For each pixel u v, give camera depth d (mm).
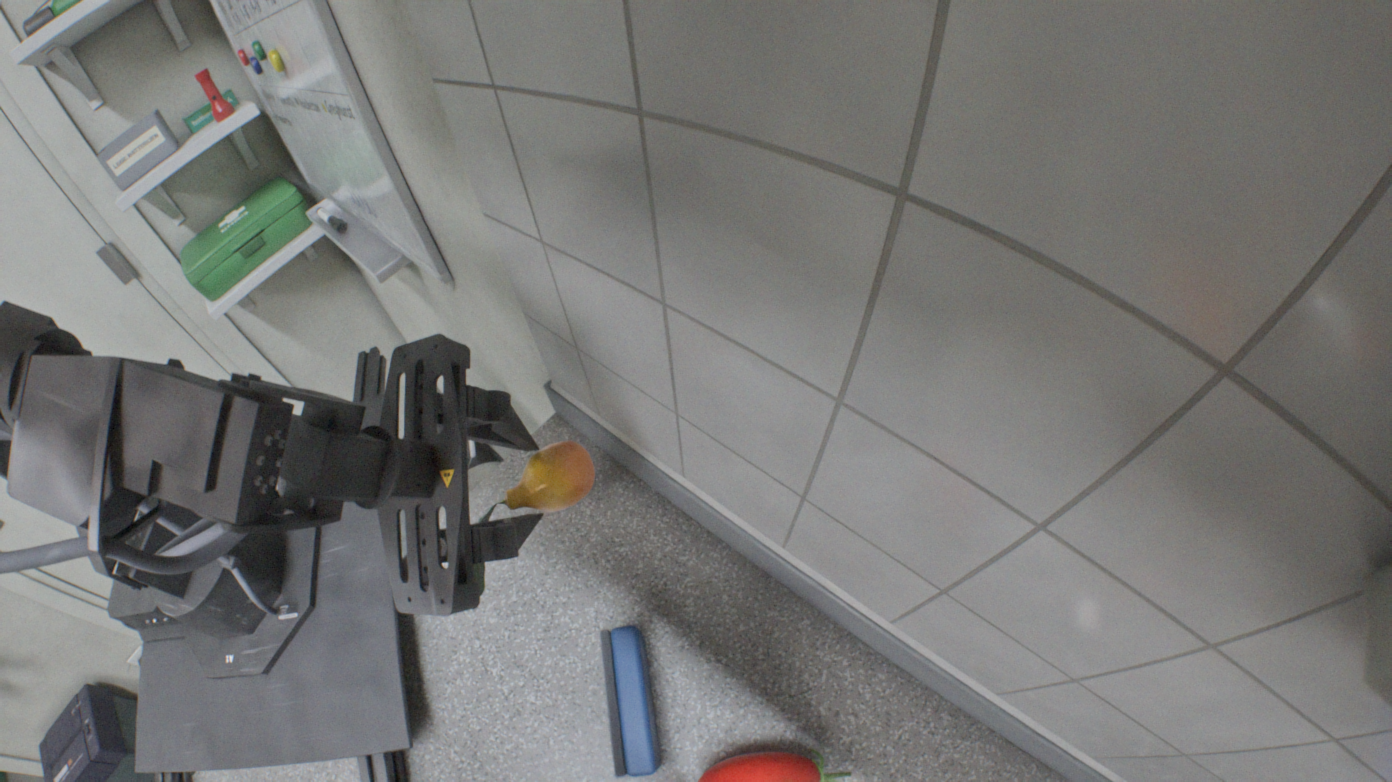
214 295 683
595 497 464
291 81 430
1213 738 131
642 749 296
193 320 787
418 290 701
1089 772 230
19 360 94
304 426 182
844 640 364
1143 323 89
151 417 118
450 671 378
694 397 292
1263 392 69
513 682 370
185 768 284
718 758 324
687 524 439
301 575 390
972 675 280
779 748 323
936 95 93
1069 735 234
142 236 626
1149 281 82
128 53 450
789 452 259
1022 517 163
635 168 187
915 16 83
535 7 152
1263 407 71
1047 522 154
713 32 120
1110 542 134
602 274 266
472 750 338
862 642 361
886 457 203
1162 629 132
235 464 133
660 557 424
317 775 321
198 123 568
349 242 636
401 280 749
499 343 564
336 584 393
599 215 228
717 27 118
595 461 487
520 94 198
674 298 235
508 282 405
